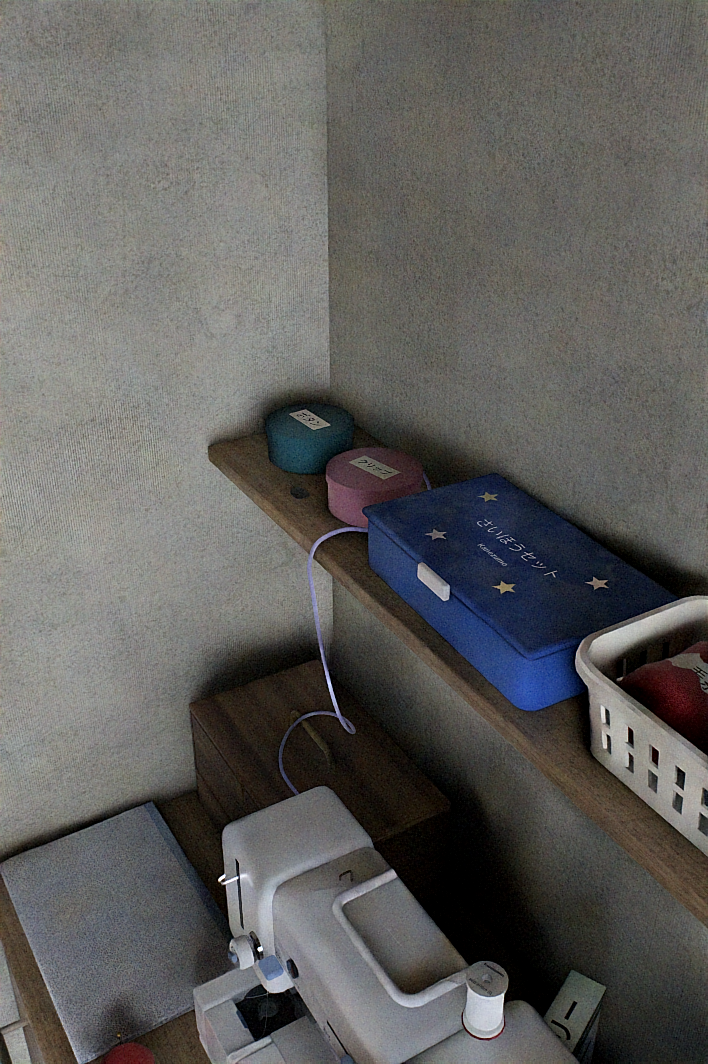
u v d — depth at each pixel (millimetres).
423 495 929
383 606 885
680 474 785
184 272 1087
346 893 858
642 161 740
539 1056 745
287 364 1198
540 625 758
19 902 1216
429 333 1029
